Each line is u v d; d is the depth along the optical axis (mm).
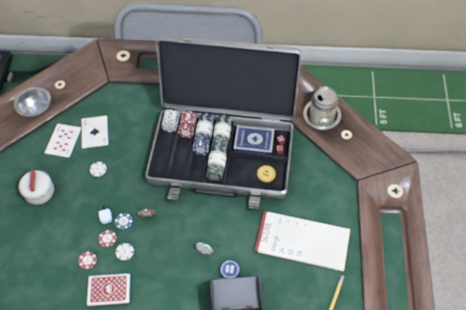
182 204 1380
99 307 1255
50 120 1512
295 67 1352
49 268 1302
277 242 1319
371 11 2332
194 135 1454
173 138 1460
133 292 1271
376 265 1283
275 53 1333
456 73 2531
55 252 1322
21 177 1426
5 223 1362
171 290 1272
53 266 1305
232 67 1376
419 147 2345
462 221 2174
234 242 1327
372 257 1293
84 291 1274
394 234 1337
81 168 1436
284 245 1315
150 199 1388
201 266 1299
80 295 1269
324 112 1435
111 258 1312
